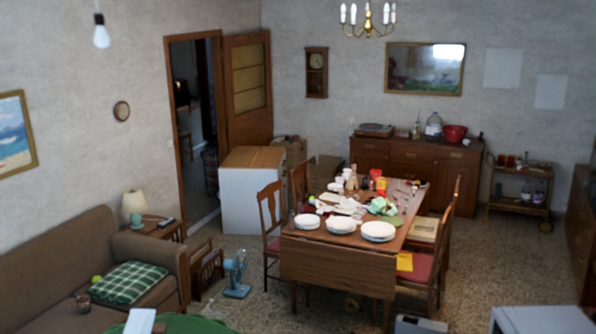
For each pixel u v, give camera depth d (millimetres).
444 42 5525
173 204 5058
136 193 4195
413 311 3729
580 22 4952
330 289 4340
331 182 4702
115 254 4029
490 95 5505
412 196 4334
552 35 5085
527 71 5281
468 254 4869
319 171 6205
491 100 5517
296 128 6609
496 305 4067
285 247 3740
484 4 5246
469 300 4141
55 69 3552
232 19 5704
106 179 4144
